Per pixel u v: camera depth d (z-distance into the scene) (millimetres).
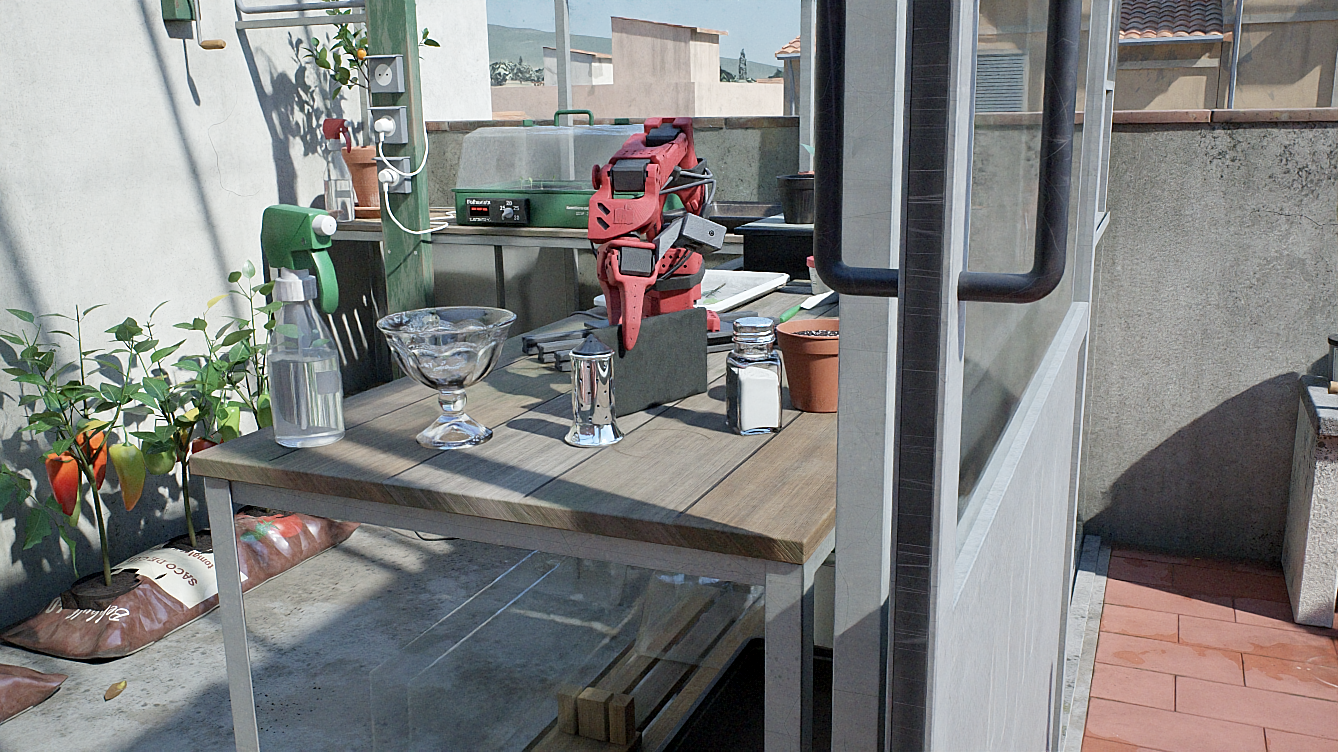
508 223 2794
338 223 2990
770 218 2010
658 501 845
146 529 2826
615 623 2455
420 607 2553
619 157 1094
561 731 1513
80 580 2474
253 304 3103
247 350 2774
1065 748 1951
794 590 778
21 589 2523
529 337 1349
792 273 1892
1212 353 2670
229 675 1028
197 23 2757
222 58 2935
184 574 2535
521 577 2705
